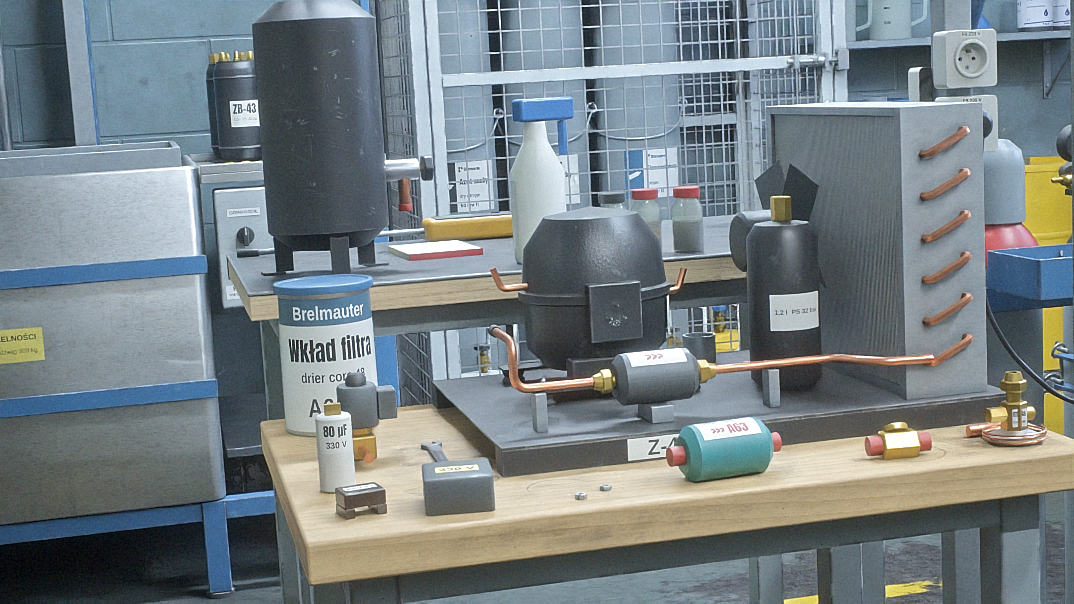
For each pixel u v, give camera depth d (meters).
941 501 1.534
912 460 1.561
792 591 3.345
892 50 4.746
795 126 1.934
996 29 4.820
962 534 2.184
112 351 3.390
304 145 2.016
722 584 3.416
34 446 3.375
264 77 2.032
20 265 3.324
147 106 4.252
